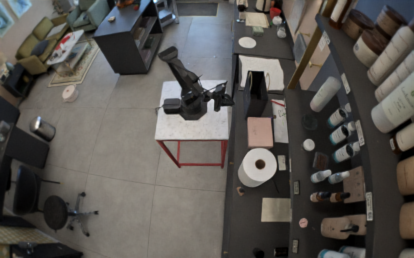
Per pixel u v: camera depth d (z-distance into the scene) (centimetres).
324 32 38.5
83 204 172.7
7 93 202.1
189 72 93.2
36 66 222.9
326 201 56.5
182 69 93.3
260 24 149.2
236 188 95.4
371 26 31.2
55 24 266.5
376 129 26.5
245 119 109.7
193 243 160.8
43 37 244.5
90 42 285.3
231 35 273.0
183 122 119.7
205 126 118.4
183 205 175.9
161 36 276.2
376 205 21.3
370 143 25.5
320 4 79.2
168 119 120.8
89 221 165.4
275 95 118.0
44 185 178.7
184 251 157.5
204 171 189.5
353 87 30.2
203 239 162.5
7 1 130.5
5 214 134.9
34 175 136.6
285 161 100.4
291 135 66.7
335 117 61.7
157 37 261.0
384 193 21.9
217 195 179.7
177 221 169.5
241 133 107.6
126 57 206.4
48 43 239.7
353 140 61.6
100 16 278.1
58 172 186.7
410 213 17.5
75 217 154.0
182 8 312.4
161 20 264.9
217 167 191.0
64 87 242.6
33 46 224.5
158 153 197.4
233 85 172.6
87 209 170.8
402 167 21.7
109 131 208.7
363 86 30.5
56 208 124.6
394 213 20.3
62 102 230.3
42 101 234.3
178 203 176.6
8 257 70.5
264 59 130.6
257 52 134.4
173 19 274.9
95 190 179.9
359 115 27.9
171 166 191.7
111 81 240.4
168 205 175.8
